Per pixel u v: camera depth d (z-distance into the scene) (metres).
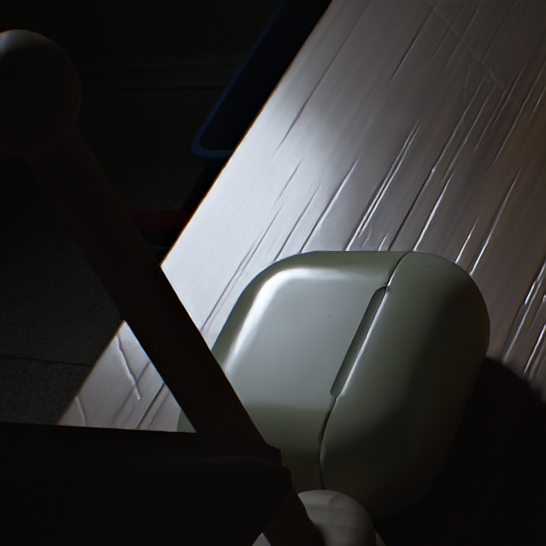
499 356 0.247
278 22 1.246
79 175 0.149
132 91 1.614
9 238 1.718
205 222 0.301
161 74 1.577
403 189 0.286
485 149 0.285
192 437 0.058
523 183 0.274
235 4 1.461
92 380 0.280
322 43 0.331
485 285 0.259
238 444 0.071
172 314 0.164
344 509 0.199
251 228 0.294
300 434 0.220
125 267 0.157
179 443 0.056
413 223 0.278
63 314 1.581
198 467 0.056
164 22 1.525
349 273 0.239
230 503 0.063
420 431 0.219
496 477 0.229
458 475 0.232
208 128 1.169
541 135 0.282
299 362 0.229
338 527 0.198
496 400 0.240
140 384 0.274
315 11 1.295
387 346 0.225
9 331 1.595
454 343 0.228
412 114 0.301
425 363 0.223
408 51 0.317
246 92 1.211
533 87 0.293
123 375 0.278
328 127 0.308
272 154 0.309
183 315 0.166
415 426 0.218
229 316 0.246
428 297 0.230
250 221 0.296
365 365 0.224
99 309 1.564
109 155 1.727
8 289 1.649
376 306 0.232
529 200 0.270
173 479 0.051
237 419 0.177
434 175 0.285
